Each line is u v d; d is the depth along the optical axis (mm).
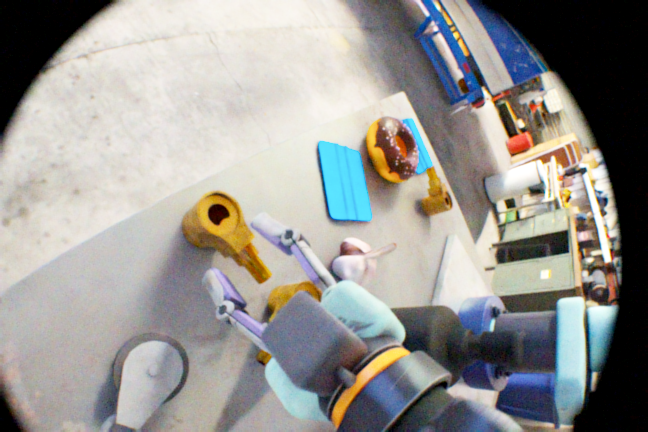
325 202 337
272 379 109
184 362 196
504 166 4463
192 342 219
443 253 507
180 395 206
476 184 3251
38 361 155
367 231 378
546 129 4982
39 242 770
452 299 466
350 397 88
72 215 839
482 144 3802
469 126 3562
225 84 1278
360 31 2193
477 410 66
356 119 407
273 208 288
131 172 972
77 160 865
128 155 972
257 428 239
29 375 150
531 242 2896
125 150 968
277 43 1544
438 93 3046
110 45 965
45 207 791
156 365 182
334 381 89
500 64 2095
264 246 274
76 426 161
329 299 113
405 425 77
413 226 455
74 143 863
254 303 257
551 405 1363
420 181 498
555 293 2086
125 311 193
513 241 3022
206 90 1210
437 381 82
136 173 982
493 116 4761
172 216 225
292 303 94
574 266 2099
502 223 3461
